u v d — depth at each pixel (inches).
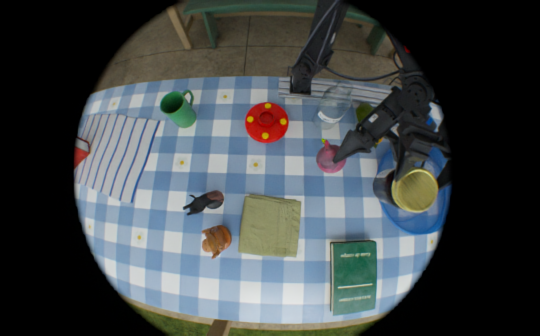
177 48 62.67
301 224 18.52
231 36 62.94
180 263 17.88
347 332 39.10
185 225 18.82
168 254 18.12
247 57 59.97
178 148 20.92
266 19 64.94
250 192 19.46
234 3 44.49
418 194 8.98
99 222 19.03
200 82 23.08
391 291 16.39
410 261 17.04
